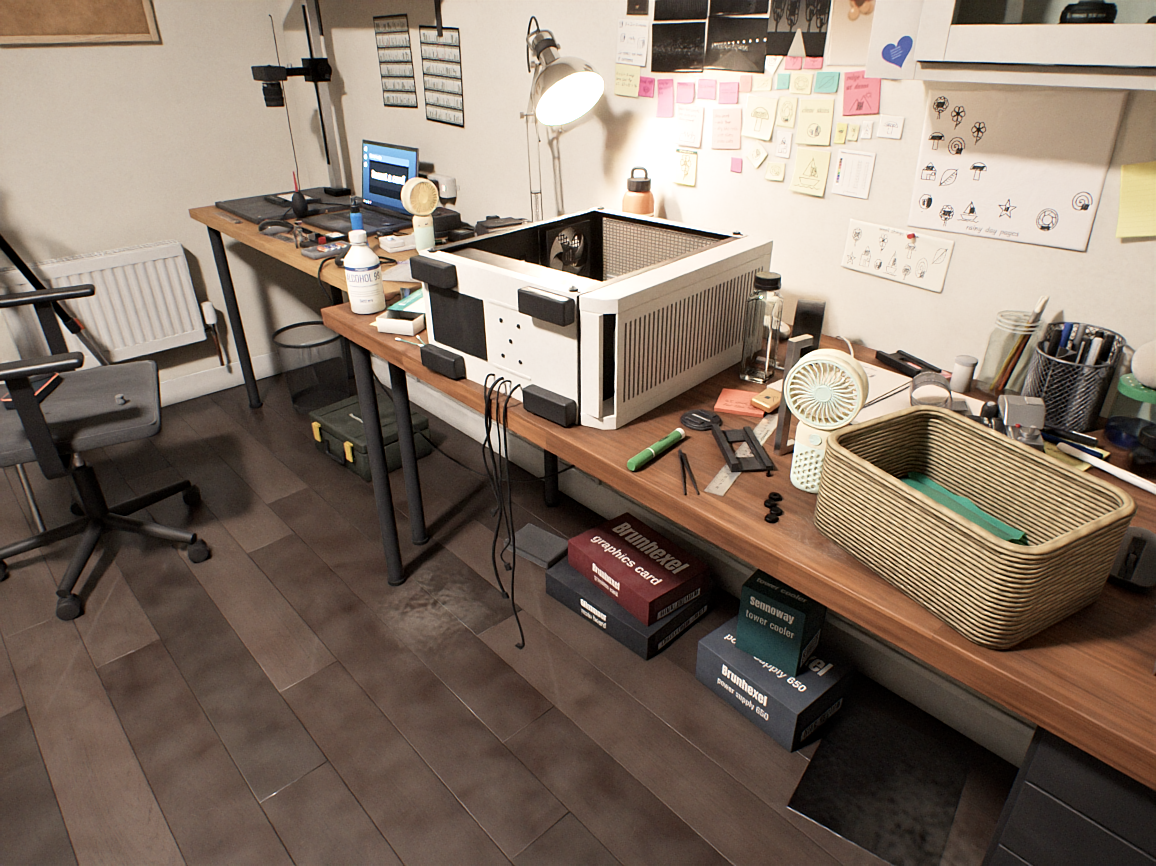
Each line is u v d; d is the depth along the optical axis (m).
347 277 1.573
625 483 1.043
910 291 1.339
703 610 1.864
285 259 2.067
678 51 1.530
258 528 2.211
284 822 1.393
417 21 2.141
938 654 0.756
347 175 2.756
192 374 2.954
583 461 1.100
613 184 1.787
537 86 1.488
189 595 1.953
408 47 2.211
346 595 1.947
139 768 1.498
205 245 2.833
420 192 1.962
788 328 1.461
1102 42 0.872
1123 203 1.067
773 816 1.394
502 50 1.919
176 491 2.259
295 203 2.344
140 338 2.703
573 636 1.809
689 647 1.773
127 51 2.467
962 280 1.266
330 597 1.941
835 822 1.382
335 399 2.859
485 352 1.242
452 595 1.943
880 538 0.814
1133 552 0.820
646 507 2.100
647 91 1.620
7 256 2.214
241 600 1.934
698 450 1.082
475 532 2.183
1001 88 1.132
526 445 2.438
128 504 2.132
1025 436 0.946
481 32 1.955
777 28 1.358
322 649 1.780
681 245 1.449
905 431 0.932
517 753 1.520
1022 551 0.676
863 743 1.533
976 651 0.733
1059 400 1.143
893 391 1.226
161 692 1.669
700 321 1.219
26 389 1.613
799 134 1.392
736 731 1.562
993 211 1.194
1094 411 1.101
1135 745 0.640
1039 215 1.148
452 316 1.268
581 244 1.533
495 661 1.741
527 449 2.435
